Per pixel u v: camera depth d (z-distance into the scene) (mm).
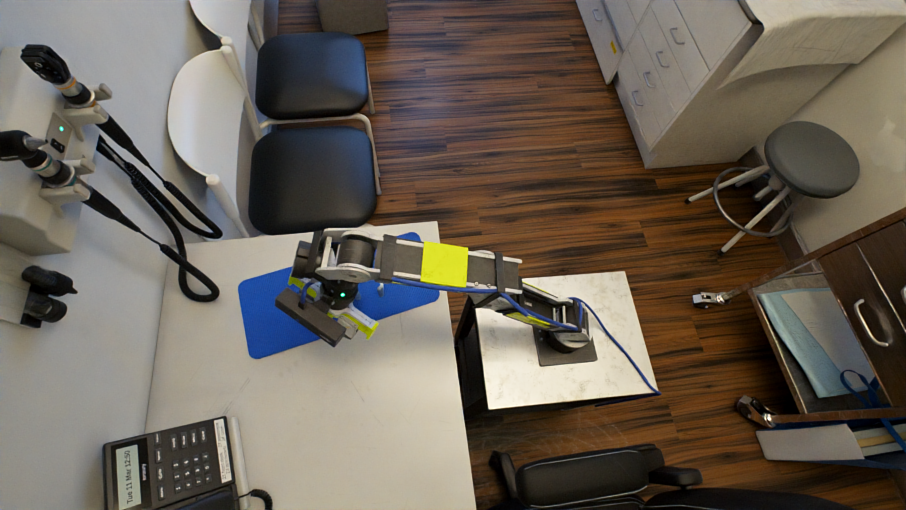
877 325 1164
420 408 913
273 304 980
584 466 835
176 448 777
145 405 877
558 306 882
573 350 972
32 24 685
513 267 693
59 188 584
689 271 1899
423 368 947
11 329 598
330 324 679
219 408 889
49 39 717
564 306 875
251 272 1012
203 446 809
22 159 536
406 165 2033
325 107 1556
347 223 1379
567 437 1589
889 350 1140
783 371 1473
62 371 678
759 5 1343
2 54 621
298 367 932
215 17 1291
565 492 812
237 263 1019
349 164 1440
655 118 1909
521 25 2473
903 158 1483
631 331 1039
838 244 1244
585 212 1989
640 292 1843
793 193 1907
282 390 911
